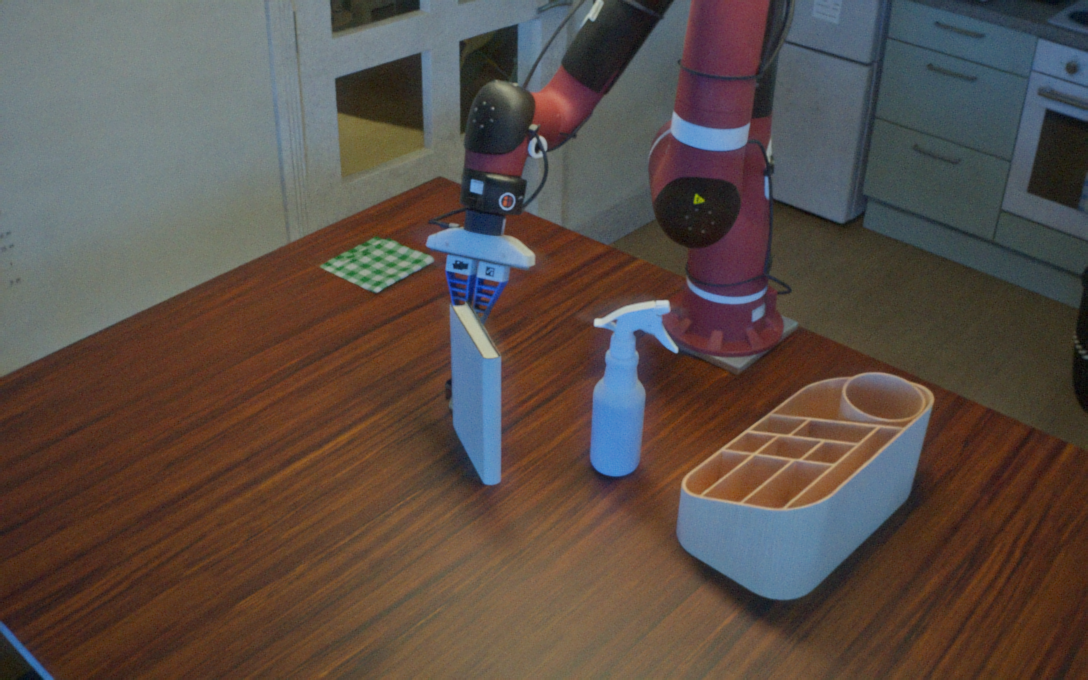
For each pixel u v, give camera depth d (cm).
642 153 399.5
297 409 180.9
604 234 397.2
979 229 377.5
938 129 373.2
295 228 289.7
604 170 386.0
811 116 398.7
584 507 162.7
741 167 161.4
